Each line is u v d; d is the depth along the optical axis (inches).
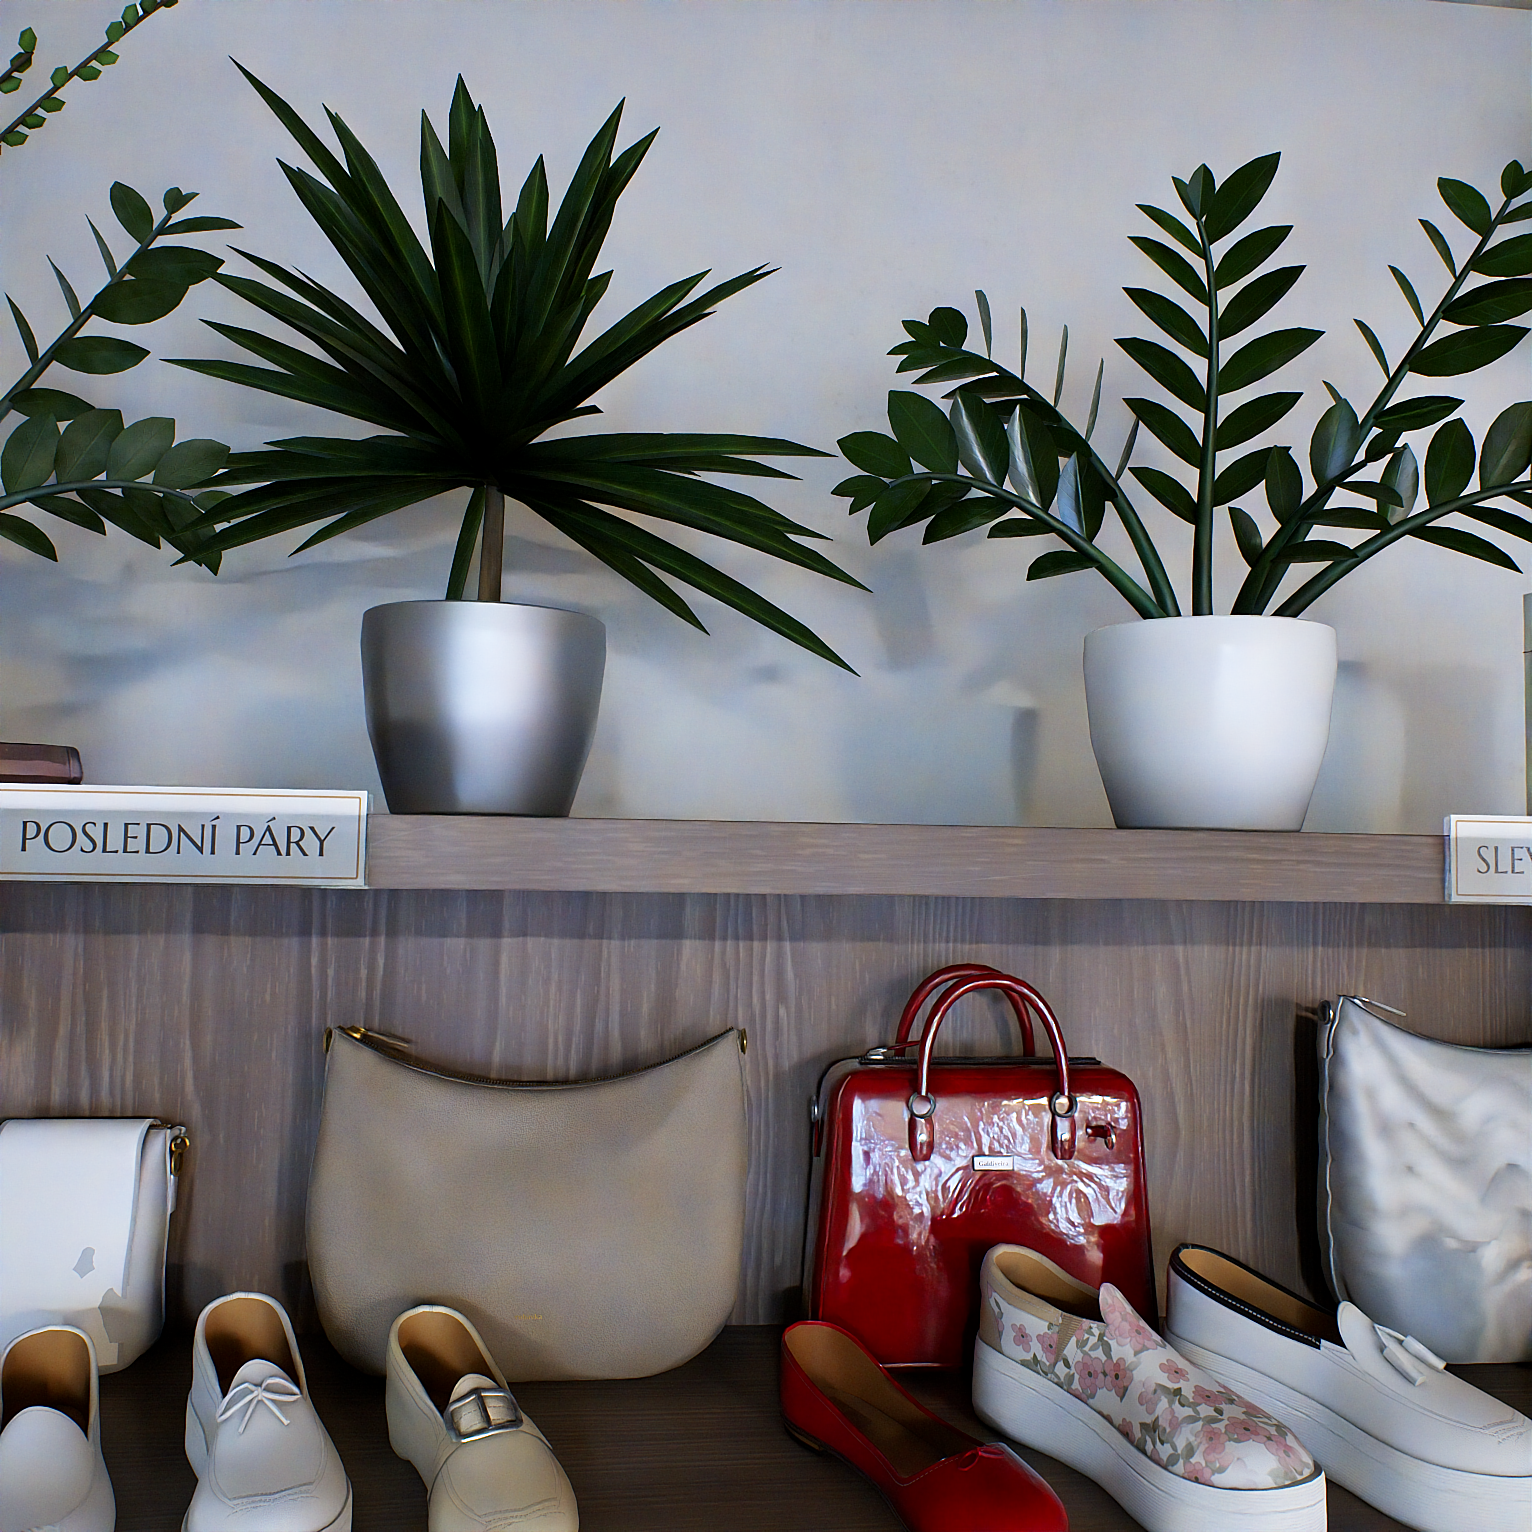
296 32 46.75
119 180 45.79
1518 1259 42.04
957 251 48.88
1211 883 29.68
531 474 33.62
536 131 47.46
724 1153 40.82
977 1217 41.01
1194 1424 31.71
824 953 45.64
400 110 46.98
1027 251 49.17
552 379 34.87
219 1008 43.40
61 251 45.44
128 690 44.82
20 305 45.19
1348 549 32.42
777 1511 32.42
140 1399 37.96
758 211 48.16
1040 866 29.29
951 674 47.91
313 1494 29.19
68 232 45.50
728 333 47.77
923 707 47.73
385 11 47.13
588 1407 38.01
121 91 45.97
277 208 46.31
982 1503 30.05
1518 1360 42.41
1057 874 29.32
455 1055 44.12
